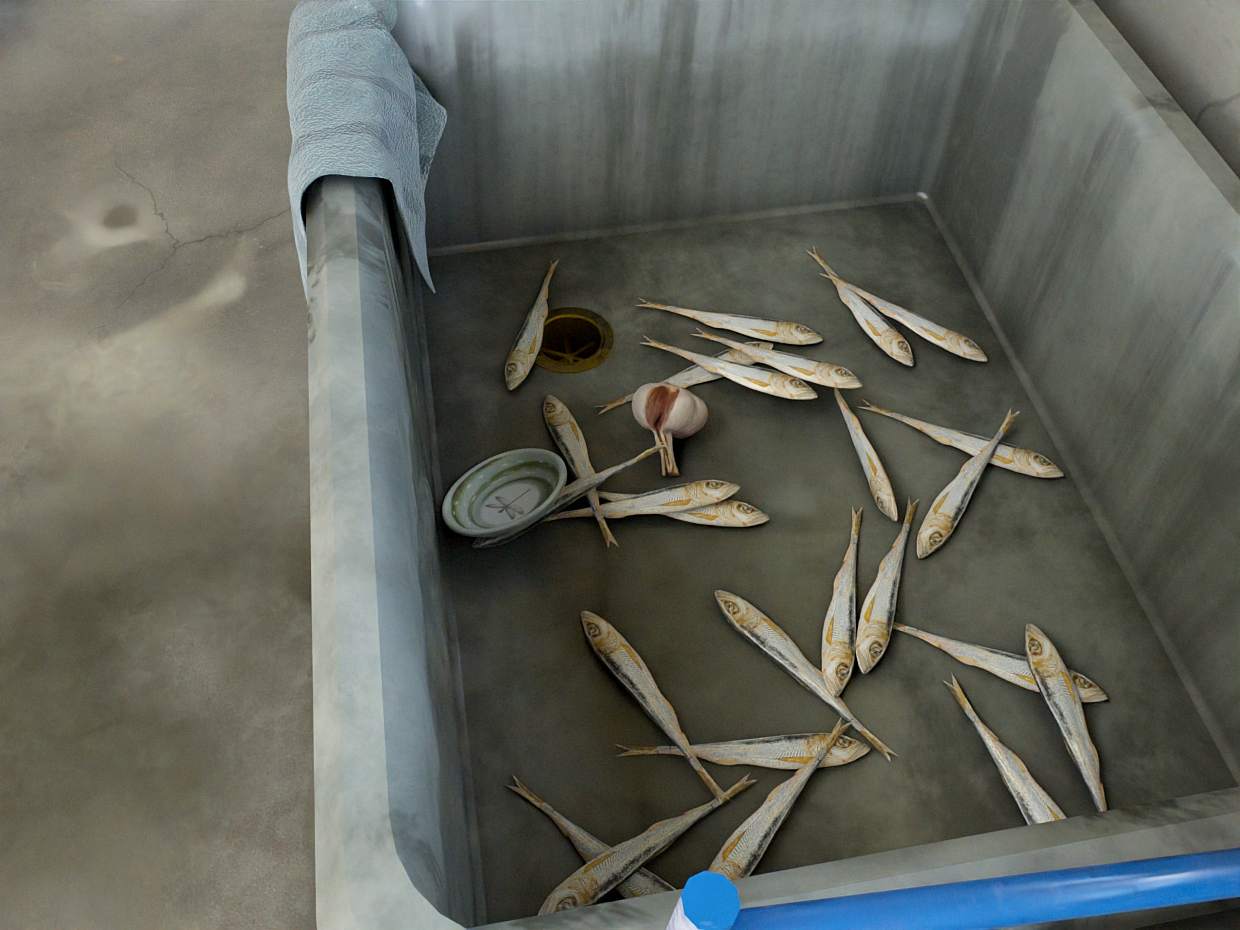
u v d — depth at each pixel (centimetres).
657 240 102.1
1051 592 79.3
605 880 65.0
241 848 122.9
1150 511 77.0
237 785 127.2
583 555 81.1
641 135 95.1
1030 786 69.4
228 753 129.6
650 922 41.5
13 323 172.2
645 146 96.1
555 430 86.8
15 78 211.9
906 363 91.9
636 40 87.9
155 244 183.4
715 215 103.5
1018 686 74.8
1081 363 83.2
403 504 54.9
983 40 91.1
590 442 87.5
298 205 67.0
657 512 81.8
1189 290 69.6
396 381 61.6
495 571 80.2
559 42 86.9
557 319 96.0
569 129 93.3
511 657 76.0
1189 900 38.4
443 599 76.8
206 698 133.8
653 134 95.2
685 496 82.0
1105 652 76.4
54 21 224.0
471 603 78.6
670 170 98.6
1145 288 74.0
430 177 94.6
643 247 101.5
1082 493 84.6
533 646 76.5
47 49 217.9
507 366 91.1
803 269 99.8
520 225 100.4
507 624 77.6
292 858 122.2
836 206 104.9
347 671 47.7
